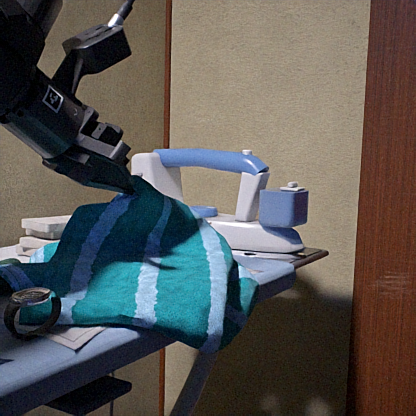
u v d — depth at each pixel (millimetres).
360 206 996
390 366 999
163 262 609
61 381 428
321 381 1072
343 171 1013
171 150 945
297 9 1024
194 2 1120
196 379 695
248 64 1079
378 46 956
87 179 557
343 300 1036
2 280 565
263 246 863
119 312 490
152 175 933
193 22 1125
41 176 929
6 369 406
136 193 638
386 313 993
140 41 1091
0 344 450
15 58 506
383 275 989
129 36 1065
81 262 597
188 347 1206
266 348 1119
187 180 1167
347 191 1013
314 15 1010
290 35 1034
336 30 995
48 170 940
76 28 959
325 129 1021
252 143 1091
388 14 943
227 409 1175
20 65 509
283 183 1069
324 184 1032
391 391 1002
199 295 528
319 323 1062
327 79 1010
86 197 1015
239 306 598
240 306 600
